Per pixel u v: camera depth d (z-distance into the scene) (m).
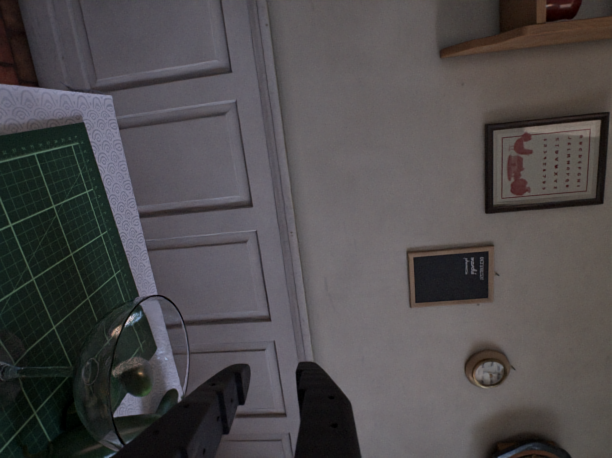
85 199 0.383
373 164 1.258
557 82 1.137
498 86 1.158
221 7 1.159
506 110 1.174
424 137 1.219
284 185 1.267
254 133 1.247
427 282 1.343
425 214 1.286
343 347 1.452
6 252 0.287
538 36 0.936
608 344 1.347
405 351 1.431
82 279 0.368
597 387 1.397
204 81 1.217
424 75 1.170
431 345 1.414
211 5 1.161
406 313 1.389
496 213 1.261
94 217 0.394
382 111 1.211
